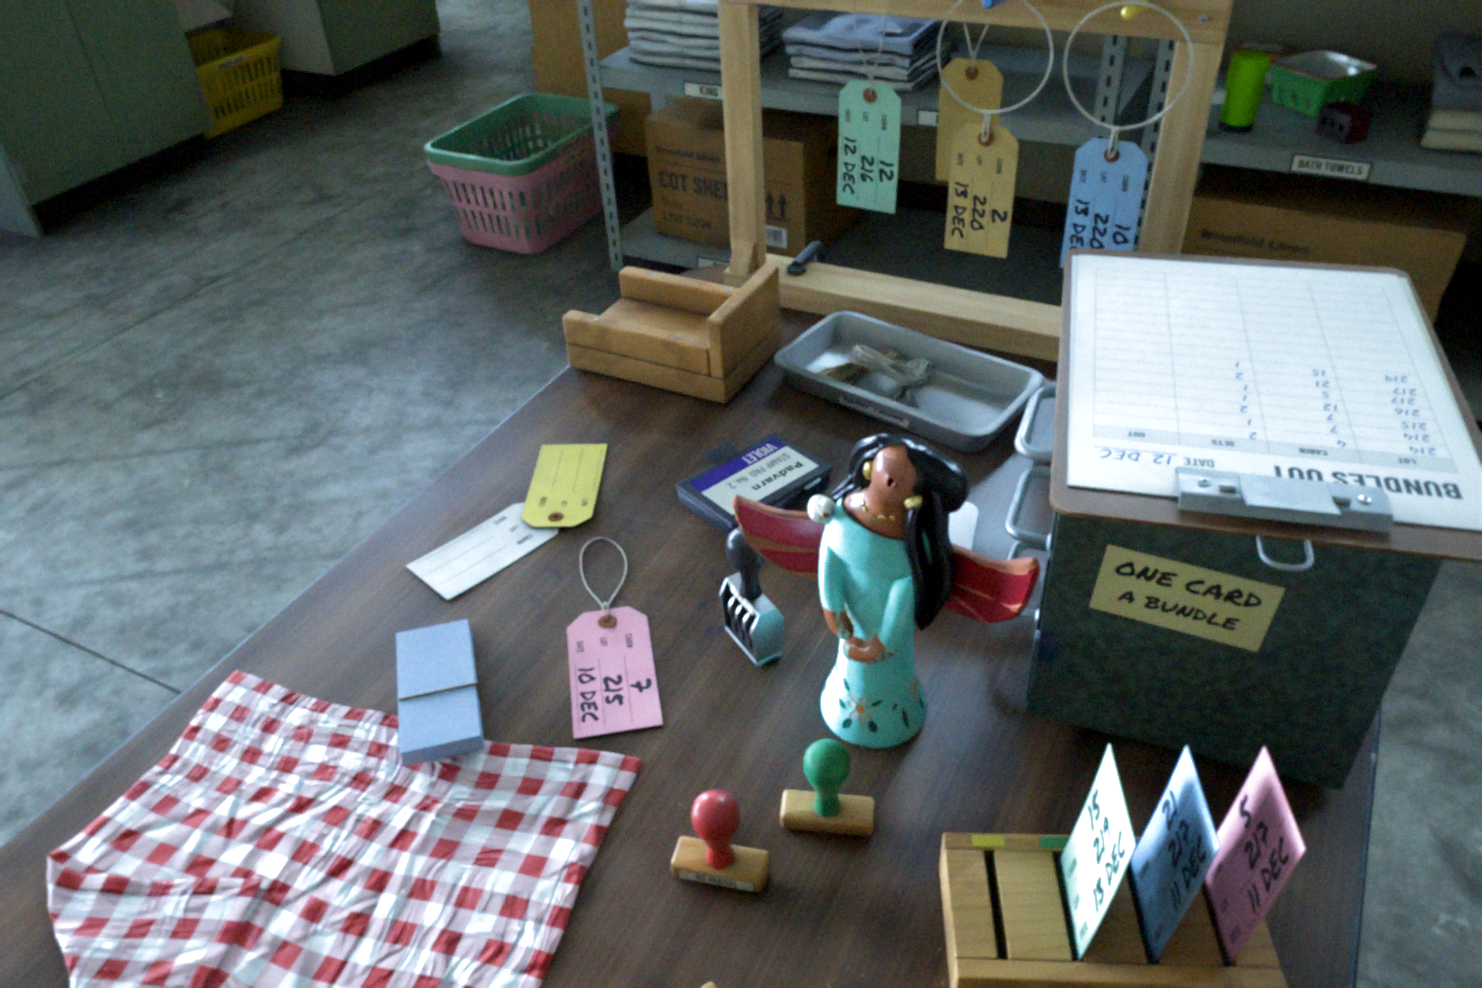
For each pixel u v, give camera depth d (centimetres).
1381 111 216.3
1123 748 72.5
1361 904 63.2
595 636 82.9
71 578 206.8
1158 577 63.8
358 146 381.6
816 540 71.0
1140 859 61.1
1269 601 62.0
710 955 62.5
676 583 87.2
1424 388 65.5
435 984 61.9
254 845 69.7
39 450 241.5
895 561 65.1
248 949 64.1
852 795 69.0
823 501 66.1
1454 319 236.9
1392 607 59.4
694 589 86.6
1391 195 216.9
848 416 104.5
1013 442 99.9
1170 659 67.0
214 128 394.1
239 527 216.6
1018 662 78.9
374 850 69.0
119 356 272.9
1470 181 193.2
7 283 308.8
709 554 89.8
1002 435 100.9
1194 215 222.5
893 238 281.3
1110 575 64.9
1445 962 136.3
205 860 69.0
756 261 122.5
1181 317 73.4
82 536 216.7
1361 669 62.4
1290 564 60.2
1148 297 75.7
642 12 256.5
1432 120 197.8
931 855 66.9
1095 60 249.3
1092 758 72.0
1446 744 162.1
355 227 327.6
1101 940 58.5
